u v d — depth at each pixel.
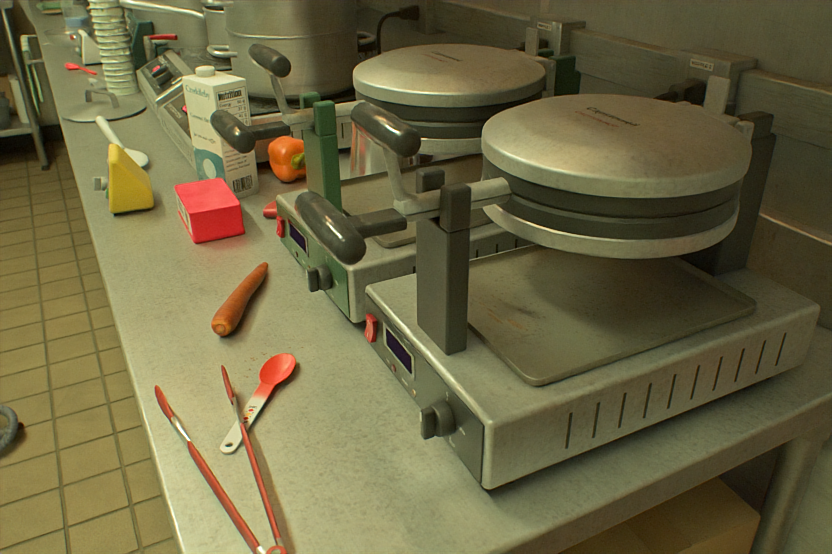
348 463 0.631
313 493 0.599
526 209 0.590
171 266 0.965
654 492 0.620
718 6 0.873
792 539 0.963
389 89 0.785
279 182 1.241
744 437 0.659
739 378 0.682
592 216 0.560
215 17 1.620
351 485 0.607
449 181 0.990
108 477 1.851
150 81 1.652
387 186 0.977
